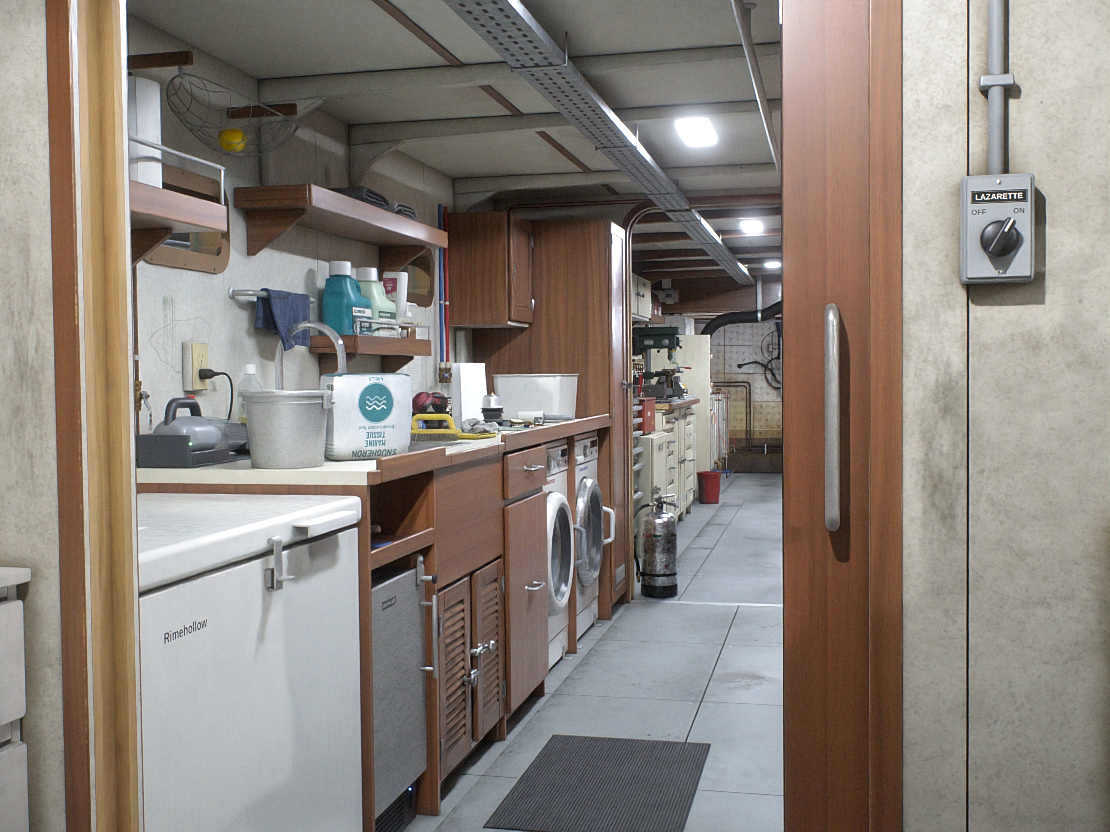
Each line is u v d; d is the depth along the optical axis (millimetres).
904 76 1294
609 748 3493
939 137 1289
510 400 4949
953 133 1285
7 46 1537
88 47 1583
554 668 4465
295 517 2204
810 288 1365
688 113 3774
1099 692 1273
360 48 3095
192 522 2078
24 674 1527
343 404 2790
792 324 1371
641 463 7086
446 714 3053
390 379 2853
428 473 2956
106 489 1620
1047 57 1262
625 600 5711
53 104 1521
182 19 2828
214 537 1918
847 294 1356
